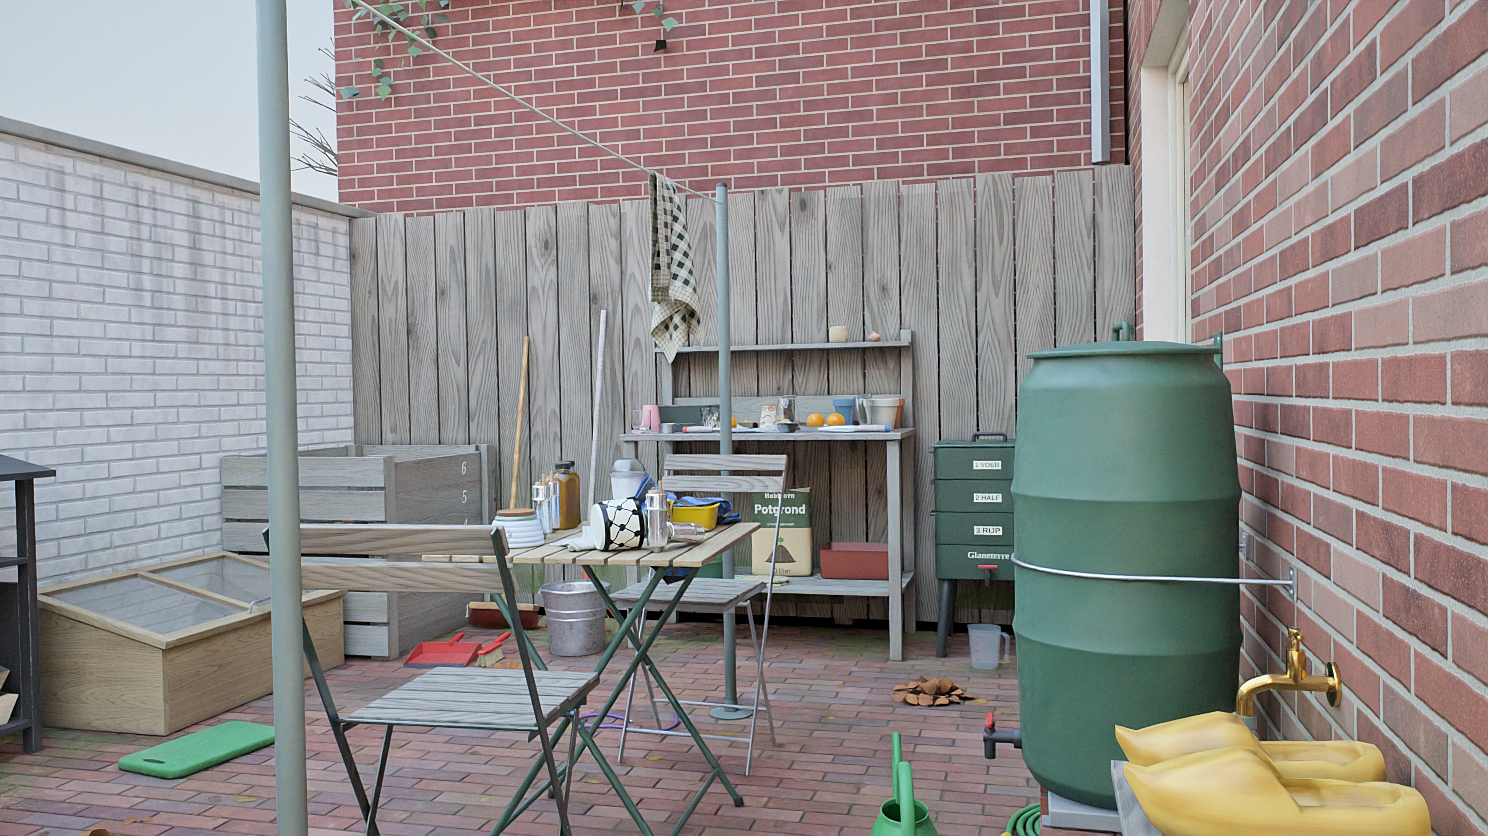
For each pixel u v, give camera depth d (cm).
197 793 285.8
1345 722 143.1
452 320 514.2
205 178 433.3
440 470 467.7
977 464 408.9
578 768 299.5
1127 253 435.8
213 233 441.3
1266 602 192.0
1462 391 102.4
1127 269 435.9
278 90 140.2
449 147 538.9
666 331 299.4
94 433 384.5
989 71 471.1
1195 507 177.1
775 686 378.7
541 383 503.2
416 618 448.4
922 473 459.0
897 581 410.2
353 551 169.0
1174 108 394.4
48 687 344.9
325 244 510.8
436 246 515.4
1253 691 149.0
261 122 140.1
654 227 293.2
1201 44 258.7
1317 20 153.0
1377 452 128.2
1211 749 117.9
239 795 284.6
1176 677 177.3
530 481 506.4
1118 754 179.4
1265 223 189.1
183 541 424.0
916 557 460.6
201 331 434.4
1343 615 143.4
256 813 271.0
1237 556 185.1
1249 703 149.2
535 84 526.2
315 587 173.8
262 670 376.3
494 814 267.9
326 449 503.5
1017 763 297.4
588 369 497.0
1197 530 177.6
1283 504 177.8
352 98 552.4
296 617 142.1
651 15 510.1
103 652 339.0
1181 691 177.6
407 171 545.3
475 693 198.6
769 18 495.6
